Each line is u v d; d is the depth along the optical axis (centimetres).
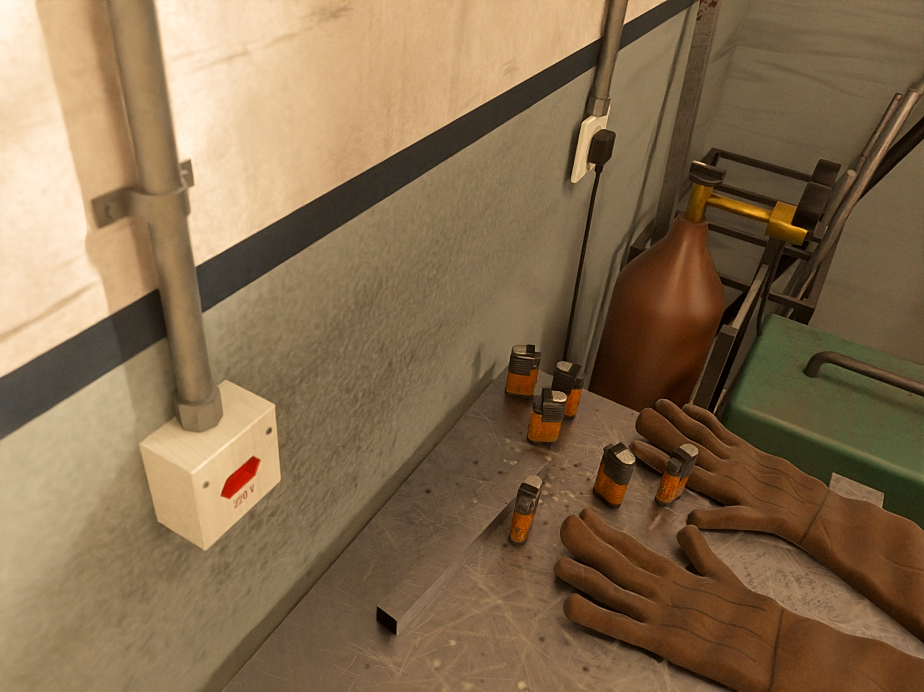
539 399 87.0
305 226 53.8
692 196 106.0
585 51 90.6
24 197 34.1
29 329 36.9
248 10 41.6
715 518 81.8
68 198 36.1
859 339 198.6
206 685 66.2
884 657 69.1
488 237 85.4
